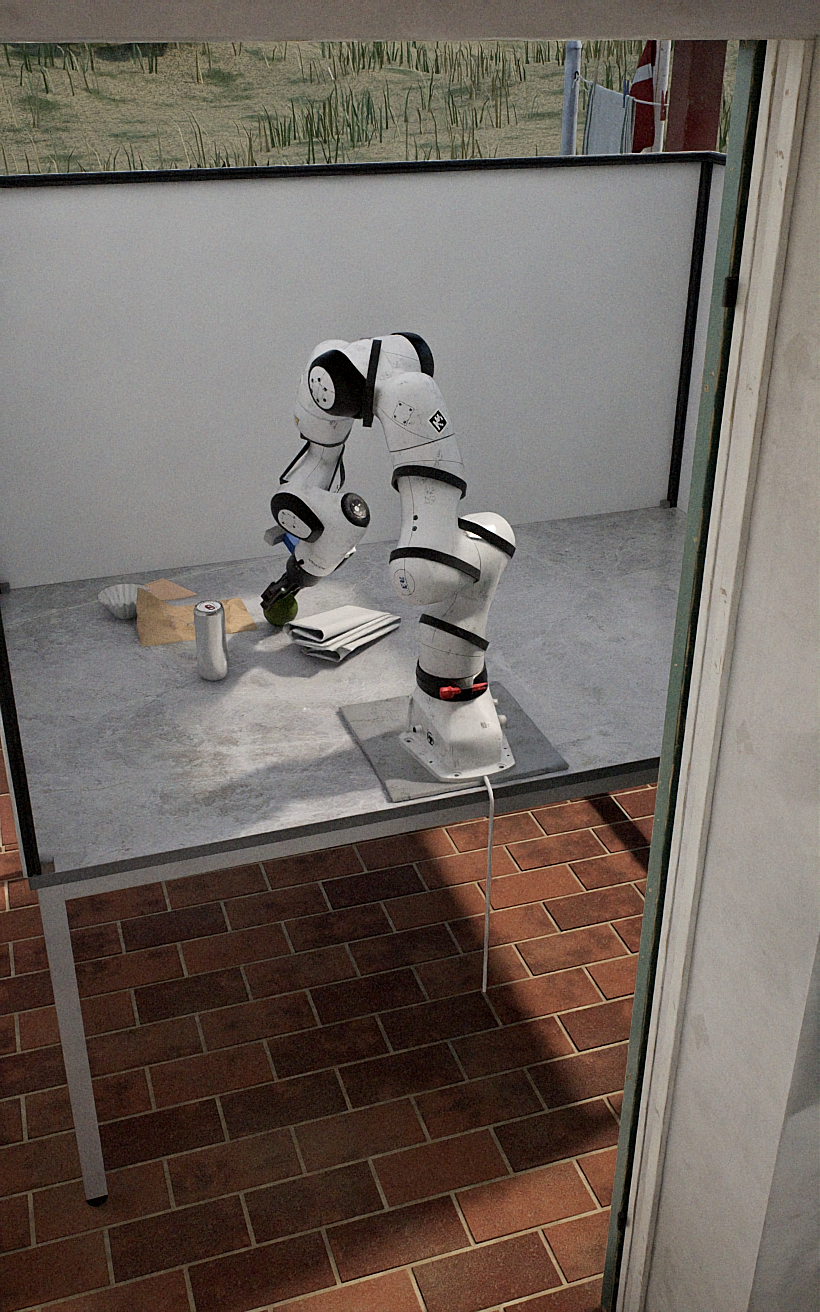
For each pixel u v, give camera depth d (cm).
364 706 232.2
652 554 298.2
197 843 196.5
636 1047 177.5
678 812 157.1
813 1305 161.8
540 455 307.9
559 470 311.5
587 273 291.5
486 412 298.2
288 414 282.3
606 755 219.9
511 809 215.2
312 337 276.6
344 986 272.4
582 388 303.8
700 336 303.3
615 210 287.1
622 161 280.6
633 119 355.1
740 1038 150.0
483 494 307.3
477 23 81.2
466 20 81.0
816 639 124.4
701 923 155.3
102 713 231.3
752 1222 153.5
